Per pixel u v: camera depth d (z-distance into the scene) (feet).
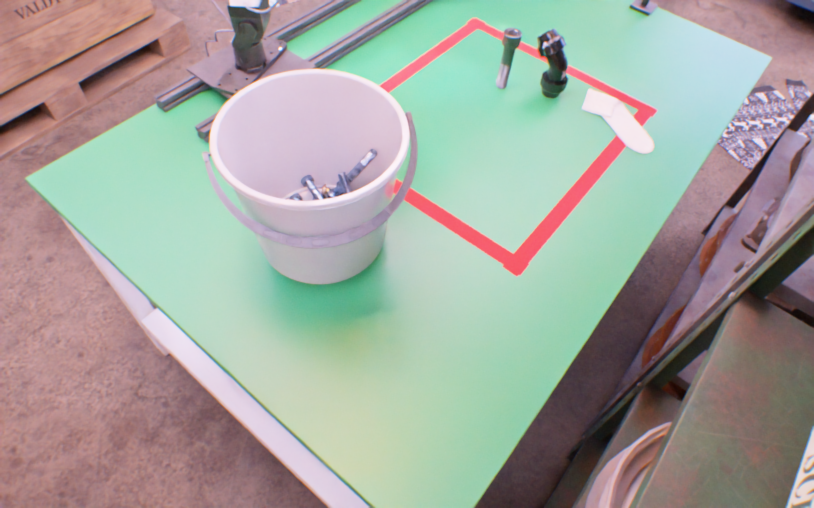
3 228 5.903
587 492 3.159
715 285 4.103
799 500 0.996
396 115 2.639
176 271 2.933
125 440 4.694
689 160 3.741
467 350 2.779
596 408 5.168
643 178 3.603
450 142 3.674
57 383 4.943
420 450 2.468
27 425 4.706
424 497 2.351
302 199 3.195
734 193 6.106
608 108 3.970
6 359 5.040
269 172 3.045
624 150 3.752
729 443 2.190
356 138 3.018
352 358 2.709
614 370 5.414
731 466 2.136
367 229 2.530
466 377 2.692
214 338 2.719
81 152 3.395
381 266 3.045
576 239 3.256
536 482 4.732
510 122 3.838
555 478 4.762
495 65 4.223
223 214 3.183
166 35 7.538
